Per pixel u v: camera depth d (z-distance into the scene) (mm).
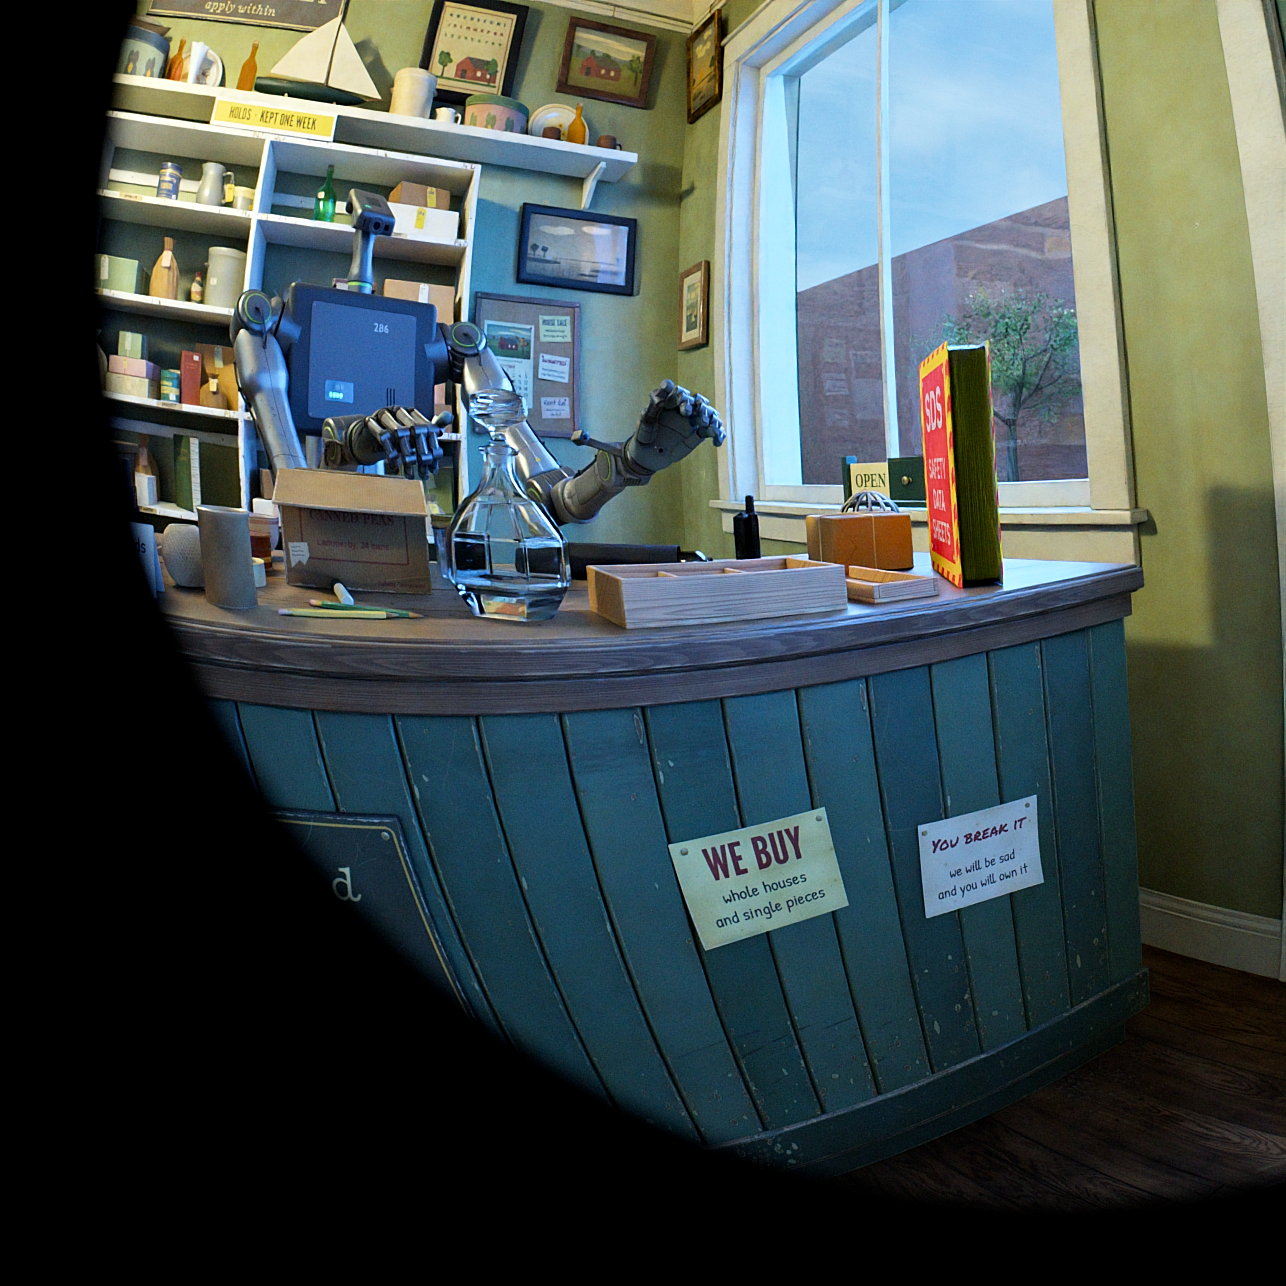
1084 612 1093
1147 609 1511
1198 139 1550
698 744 710
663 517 2974
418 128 2302
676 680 703
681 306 3104
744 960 647
